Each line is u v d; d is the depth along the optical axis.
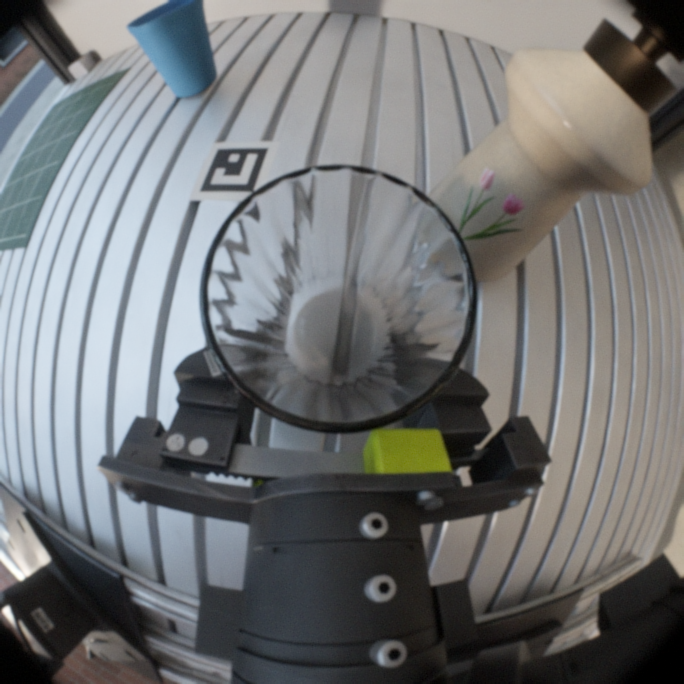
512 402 0.164
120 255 0.160
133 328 0.156
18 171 0.171
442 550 0.145
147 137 0.172
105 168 0.169
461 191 0.110
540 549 0.144
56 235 0.162
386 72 0.183
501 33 0.174
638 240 0.175
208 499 0.066
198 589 0.137
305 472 0.076
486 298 0.161
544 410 0.155
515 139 0.070
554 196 0.075
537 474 0.079
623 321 0.163
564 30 0.118
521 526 0.146
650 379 0.159
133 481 0.063
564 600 0.112
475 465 0.097
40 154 0.172
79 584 0.106
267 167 0.168
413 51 0.204
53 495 0.139
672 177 0.204
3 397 0.148
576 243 0.169
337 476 0.062
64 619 0.069
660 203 0.185
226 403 0.082
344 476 0.062
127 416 0.150
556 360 0.166
